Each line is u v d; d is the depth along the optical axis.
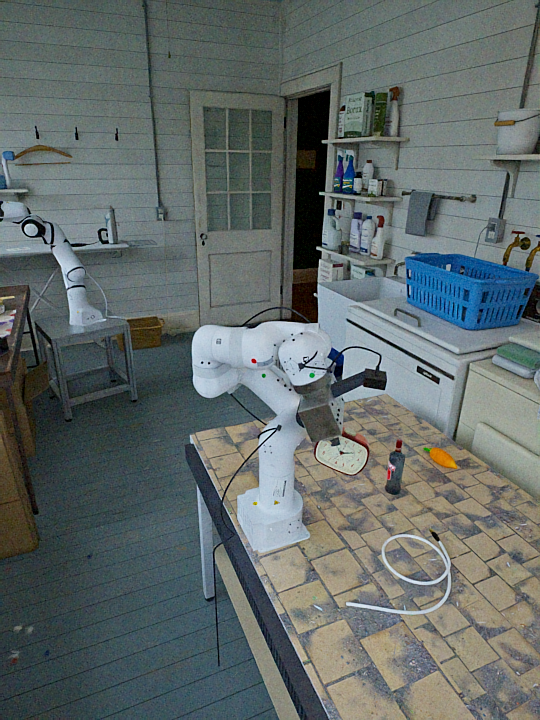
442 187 2.499
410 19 2.529
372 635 0.846
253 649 1.315
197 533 2.037
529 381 1.388
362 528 1.095
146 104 3.679
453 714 0.723
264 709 1.378
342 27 3.101
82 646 1.552
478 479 1.270
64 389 2.811
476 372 1.501
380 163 2.948
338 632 0.851
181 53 3.644
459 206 2.410
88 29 3.356
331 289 2.779
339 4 3.094
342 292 2.816
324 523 1.112
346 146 3.088
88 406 3.080
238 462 1.335
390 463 1.180
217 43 3.717
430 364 1.654
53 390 2.997
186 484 2.347
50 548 1.946
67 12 3.272
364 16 2.878
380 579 0.960
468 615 0.884
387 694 0.751
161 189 3.958
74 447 2.638
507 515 1.139
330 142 3.012
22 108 3.374
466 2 2.185
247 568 0.989
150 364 3.729
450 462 1.274
